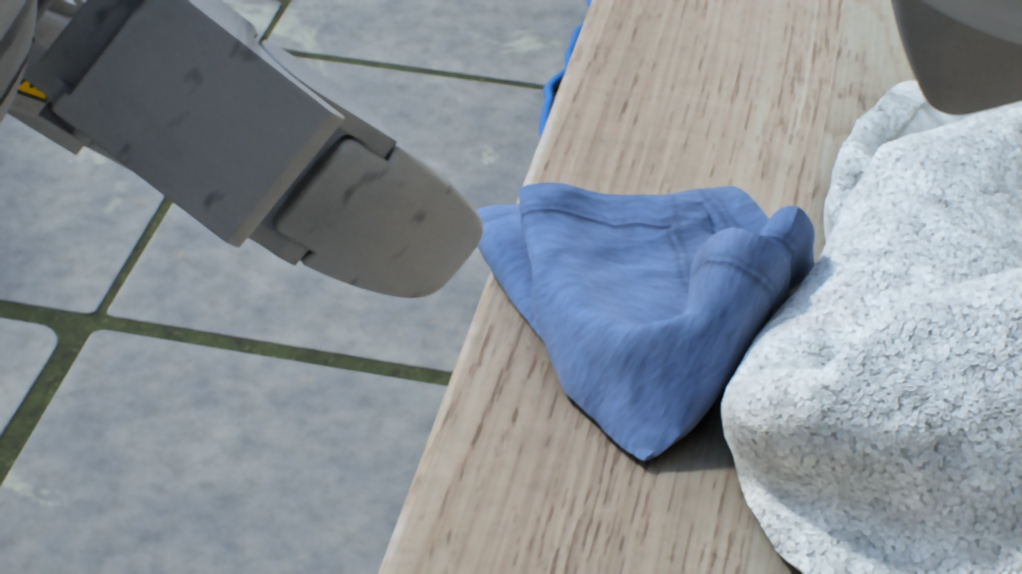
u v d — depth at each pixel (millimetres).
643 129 745
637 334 611
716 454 614
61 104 362
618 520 590
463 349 647
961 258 637
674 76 773
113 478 1931
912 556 569
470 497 595
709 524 591
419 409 2029
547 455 610
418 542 580
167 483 1930
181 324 2110
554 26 2596
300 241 386
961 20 173
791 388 569
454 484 598
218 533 1883
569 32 2586
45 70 366
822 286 629
